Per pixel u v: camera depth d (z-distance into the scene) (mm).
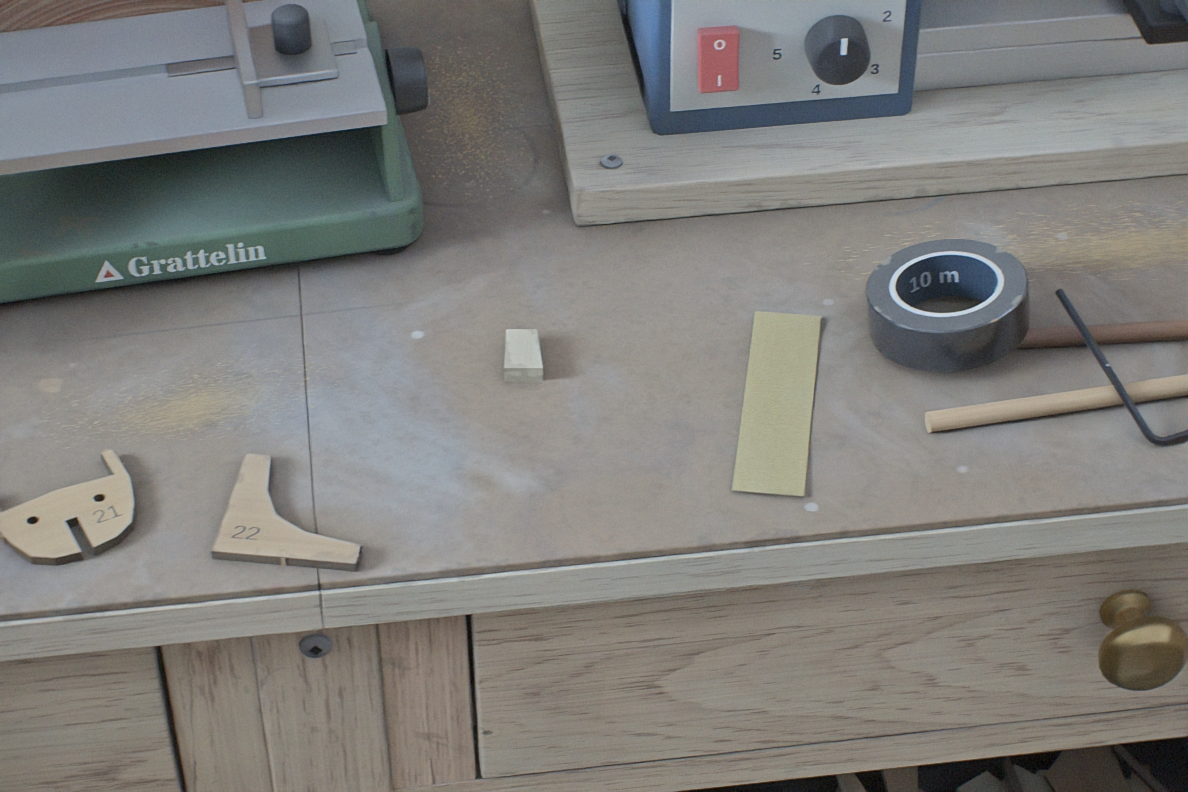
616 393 893
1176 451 867
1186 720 978
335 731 913
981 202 980
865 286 940
